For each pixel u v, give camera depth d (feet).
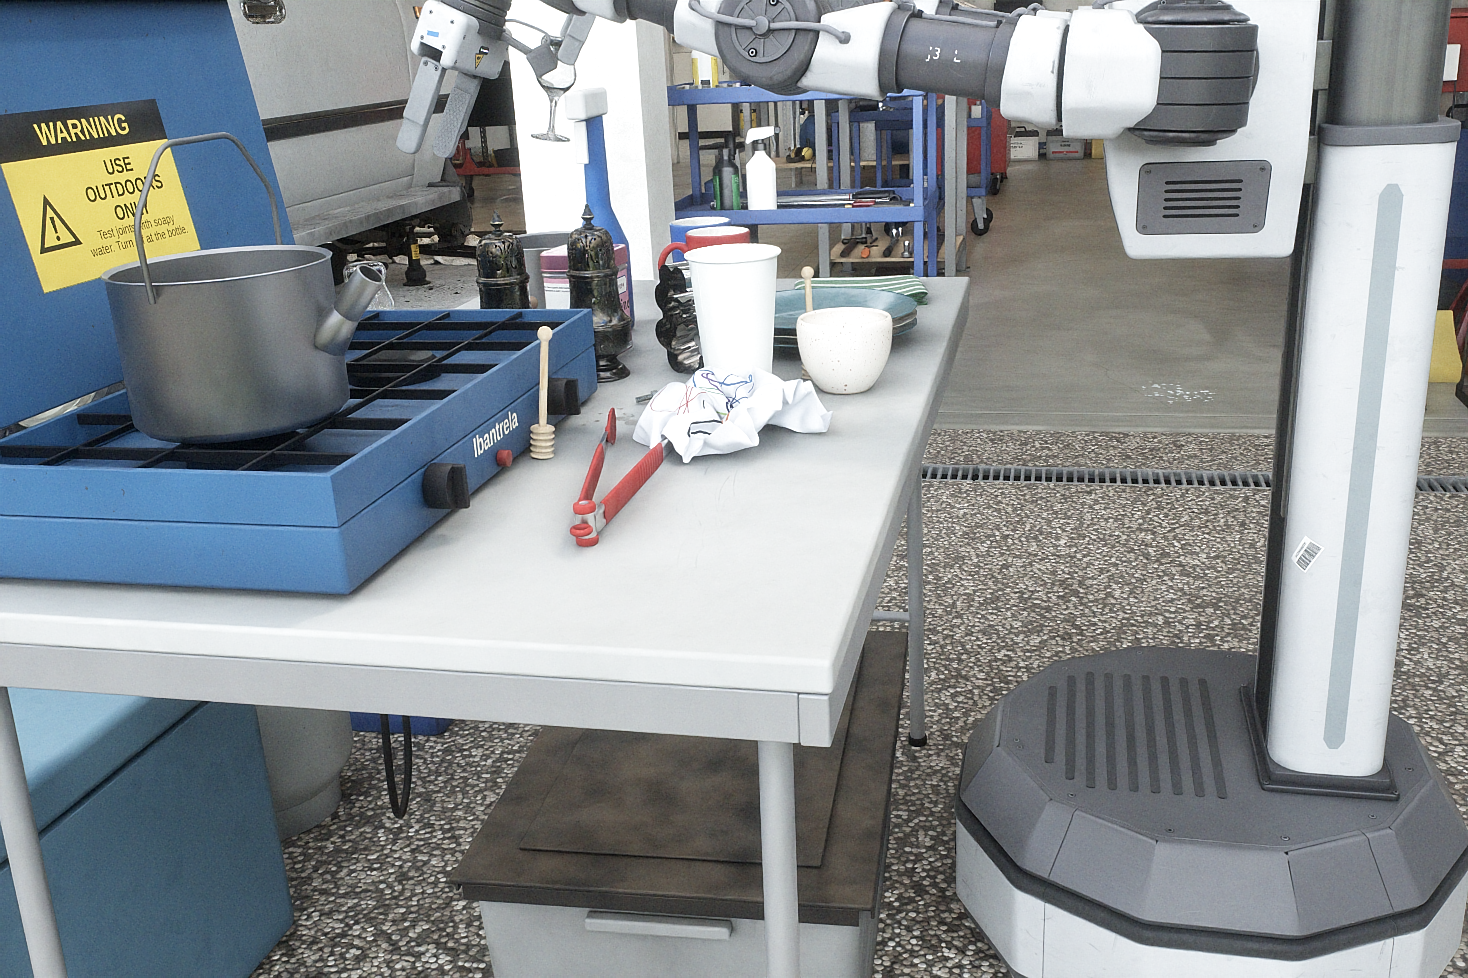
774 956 2.840
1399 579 4.369
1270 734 4.726
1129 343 14.271
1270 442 10.888
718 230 5.582
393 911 5.624
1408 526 4.323
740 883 4.166
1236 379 12.721
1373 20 3.880
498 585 2.893
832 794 4.591
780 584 2.819
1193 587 8.293
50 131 3.408
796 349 4.643
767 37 3.885
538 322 4.114
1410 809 4.508
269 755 5.947
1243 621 7.808
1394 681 7.042
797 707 2.527
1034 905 4.644
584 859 4.329
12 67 3.311
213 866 4.954
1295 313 4.466
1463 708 6.744
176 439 3.021
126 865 4.484
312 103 14.202
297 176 14.046
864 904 4.036
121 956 4.472
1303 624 4.471
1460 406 11.546
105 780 4.416
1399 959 4.382
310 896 5.753
